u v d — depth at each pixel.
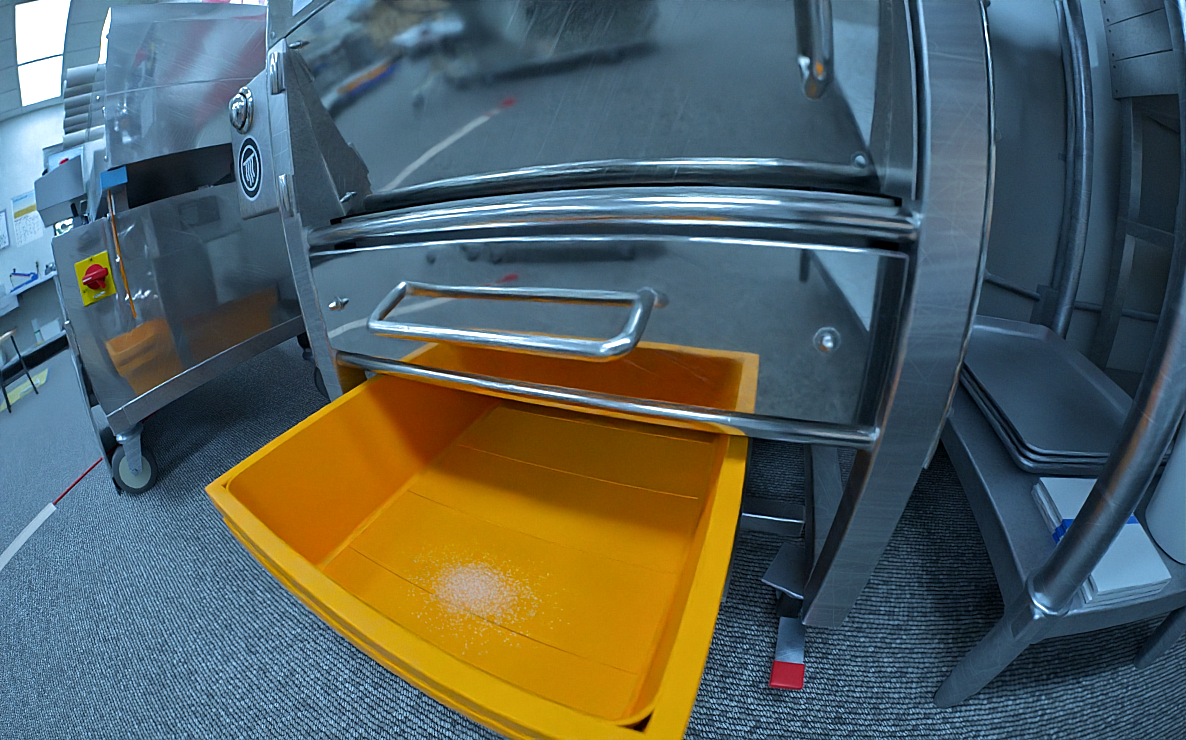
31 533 0.306
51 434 0.704
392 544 0.366
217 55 0.374
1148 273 0.419
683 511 0.400
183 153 0.391
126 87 0.253
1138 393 0.111
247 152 0.341
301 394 1.002
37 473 0.493
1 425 0.678
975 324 0.598
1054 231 0.550
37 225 1.676
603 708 0.222
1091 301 0.543
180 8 0.280
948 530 0.459
